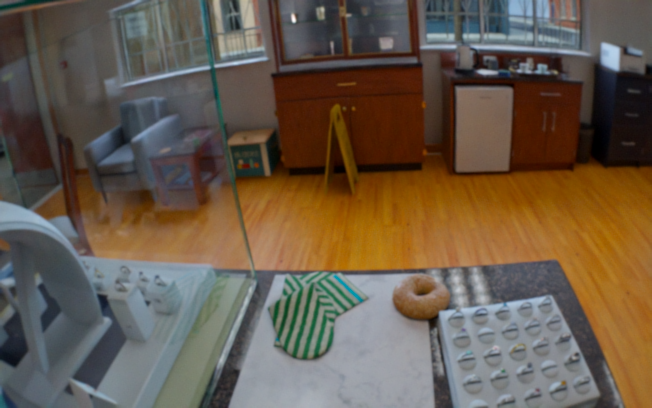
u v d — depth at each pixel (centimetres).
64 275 44.0
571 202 249.1
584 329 45.3
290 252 237.3
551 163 292.5
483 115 280.5
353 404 42.3
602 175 280.3
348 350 50.4
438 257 216.4
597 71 285.2
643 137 269.8
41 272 46.0
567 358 38.6
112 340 47.1
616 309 151.2
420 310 53.0
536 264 60.6
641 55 241.1
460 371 41.5
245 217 282.4
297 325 54.6
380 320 54.9
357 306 58.2
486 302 54.9
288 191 314.0
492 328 46.7
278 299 61.3
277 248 242.5
